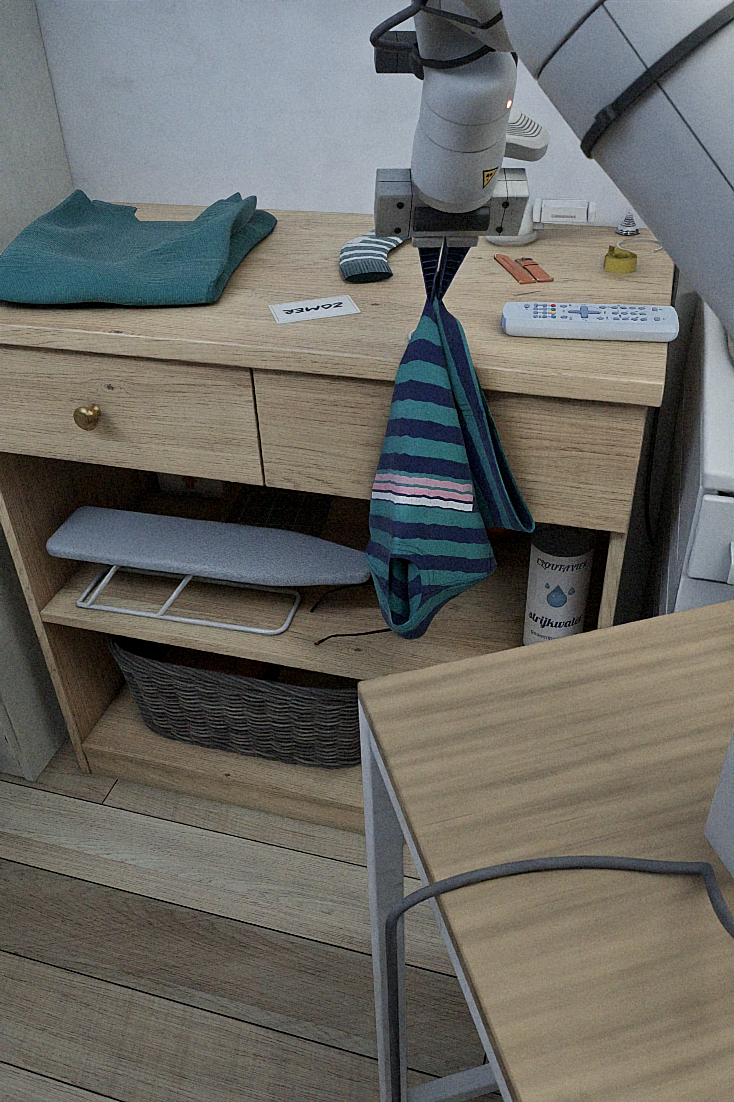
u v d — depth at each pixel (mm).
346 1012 1306
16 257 1142
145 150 1457
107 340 1075
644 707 659
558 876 551
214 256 1168
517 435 1007
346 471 1100
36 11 1376
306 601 1449
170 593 1478
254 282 1184
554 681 683
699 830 573
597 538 1556
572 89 344
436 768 621
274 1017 1304
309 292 1148
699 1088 451
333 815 1540
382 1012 927
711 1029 474
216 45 1334
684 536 945
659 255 1212
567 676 687
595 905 534
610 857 551
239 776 1559
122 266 1145
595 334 993
